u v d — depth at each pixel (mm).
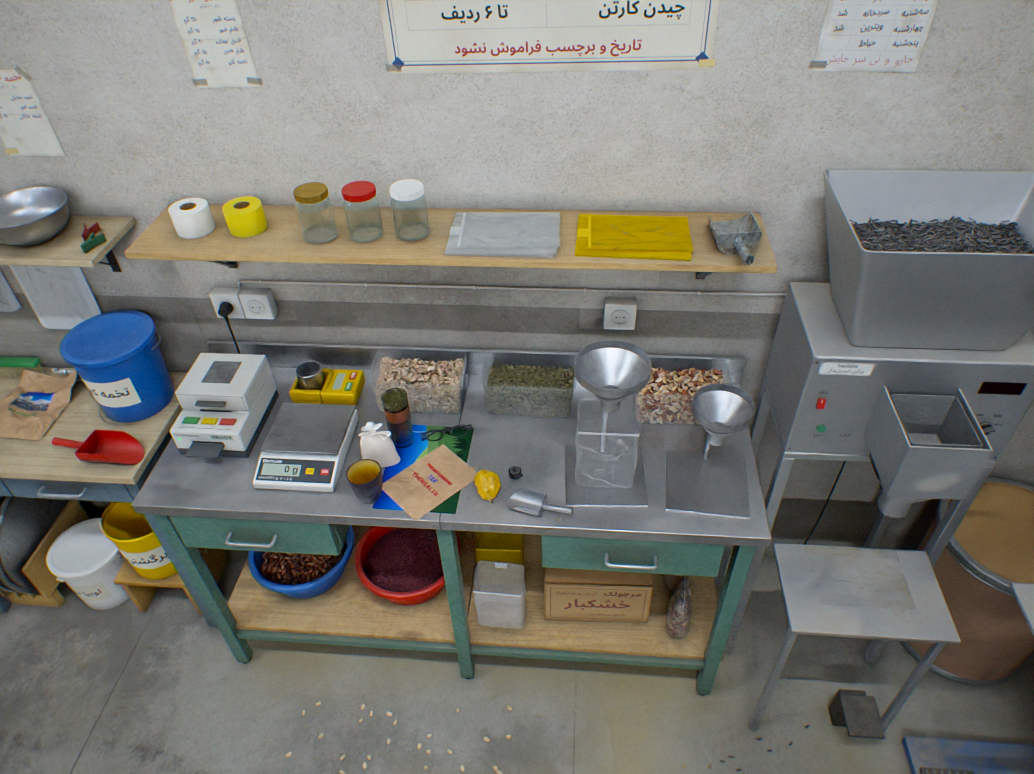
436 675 2383
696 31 1513
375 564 2367
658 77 1581
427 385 1965
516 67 1592
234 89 1680
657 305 1978
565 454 1920
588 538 1783
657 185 1747
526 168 1747
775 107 1602
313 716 2295
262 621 2325
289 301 2078
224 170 1820
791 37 1505
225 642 2492
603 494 1816
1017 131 1592
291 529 1865
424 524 1789
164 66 1659
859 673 2346
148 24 1600
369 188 1661
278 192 1848
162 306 2131
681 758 2169
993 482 2247
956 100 1560
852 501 2436
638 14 1500
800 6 1466
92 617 2579
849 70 1537
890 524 2497
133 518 2486
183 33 1605
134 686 2385
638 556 1814
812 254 1835
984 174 1570
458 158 1745
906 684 1982
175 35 1610
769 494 1881
